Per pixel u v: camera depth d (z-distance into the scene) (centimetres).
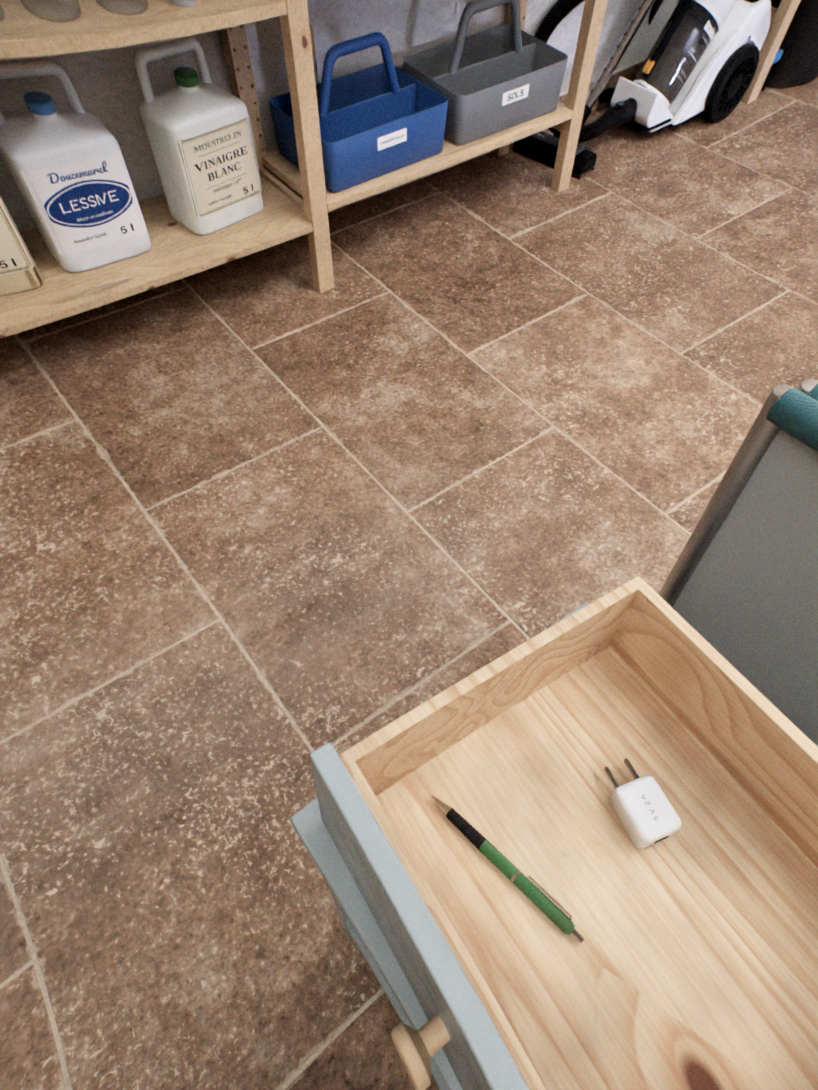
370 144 164.4
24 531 132.5
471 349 167.9
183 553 130.4
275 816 102.9
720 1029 48.2
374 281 183.2
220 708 112.5
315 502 138.5
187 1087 85.8
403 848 44.5
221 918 95.2
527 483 142.8
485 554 131.8
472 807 55.6
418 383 160.3
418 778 56.8
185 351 164.5
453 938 41.8
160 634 120.2
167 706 112.5
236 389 157.4
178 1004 89.9
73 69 149.2
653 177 216.5
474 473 144.4
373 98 171.8
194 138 147.0
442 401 156.9
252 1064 86.7
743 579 74.4
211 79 163.9
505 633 121.7
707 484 143.8
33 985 91.4
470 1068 39.6
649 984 49.3
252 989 90.8
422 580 127.9
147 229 161.7
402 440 149.4
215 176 154.5
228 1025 88.7
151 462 143.7
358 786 46.7
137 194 168.9
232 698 113.5
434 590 126.7
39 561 128.6
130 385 157.1
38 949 93.4
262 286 180.4
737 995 49.4
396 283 182.9
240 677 115.7
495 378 162.2
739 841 55.2
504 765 57.7
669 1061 47.1
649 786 54.9
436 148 177.6
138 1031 88.6
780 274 187.3
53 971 92.1
